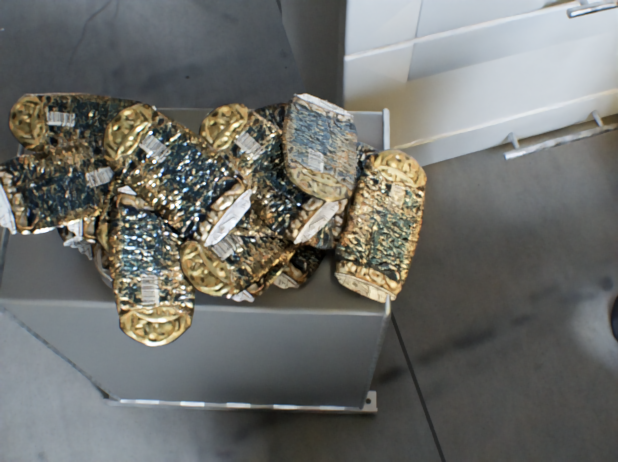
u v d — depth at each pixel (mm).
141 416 1177
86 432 1167
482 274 1261
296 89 1388
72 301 704
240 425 1173
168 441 1164
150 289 649
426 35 967
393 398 1188
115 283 639
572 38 1076
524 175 1326
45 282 710
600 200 1309
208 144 687
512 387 1193
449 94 1137
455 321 1232
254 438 1166
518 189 1316
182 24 1442
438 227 1291
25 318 751
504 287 1253
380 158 725
